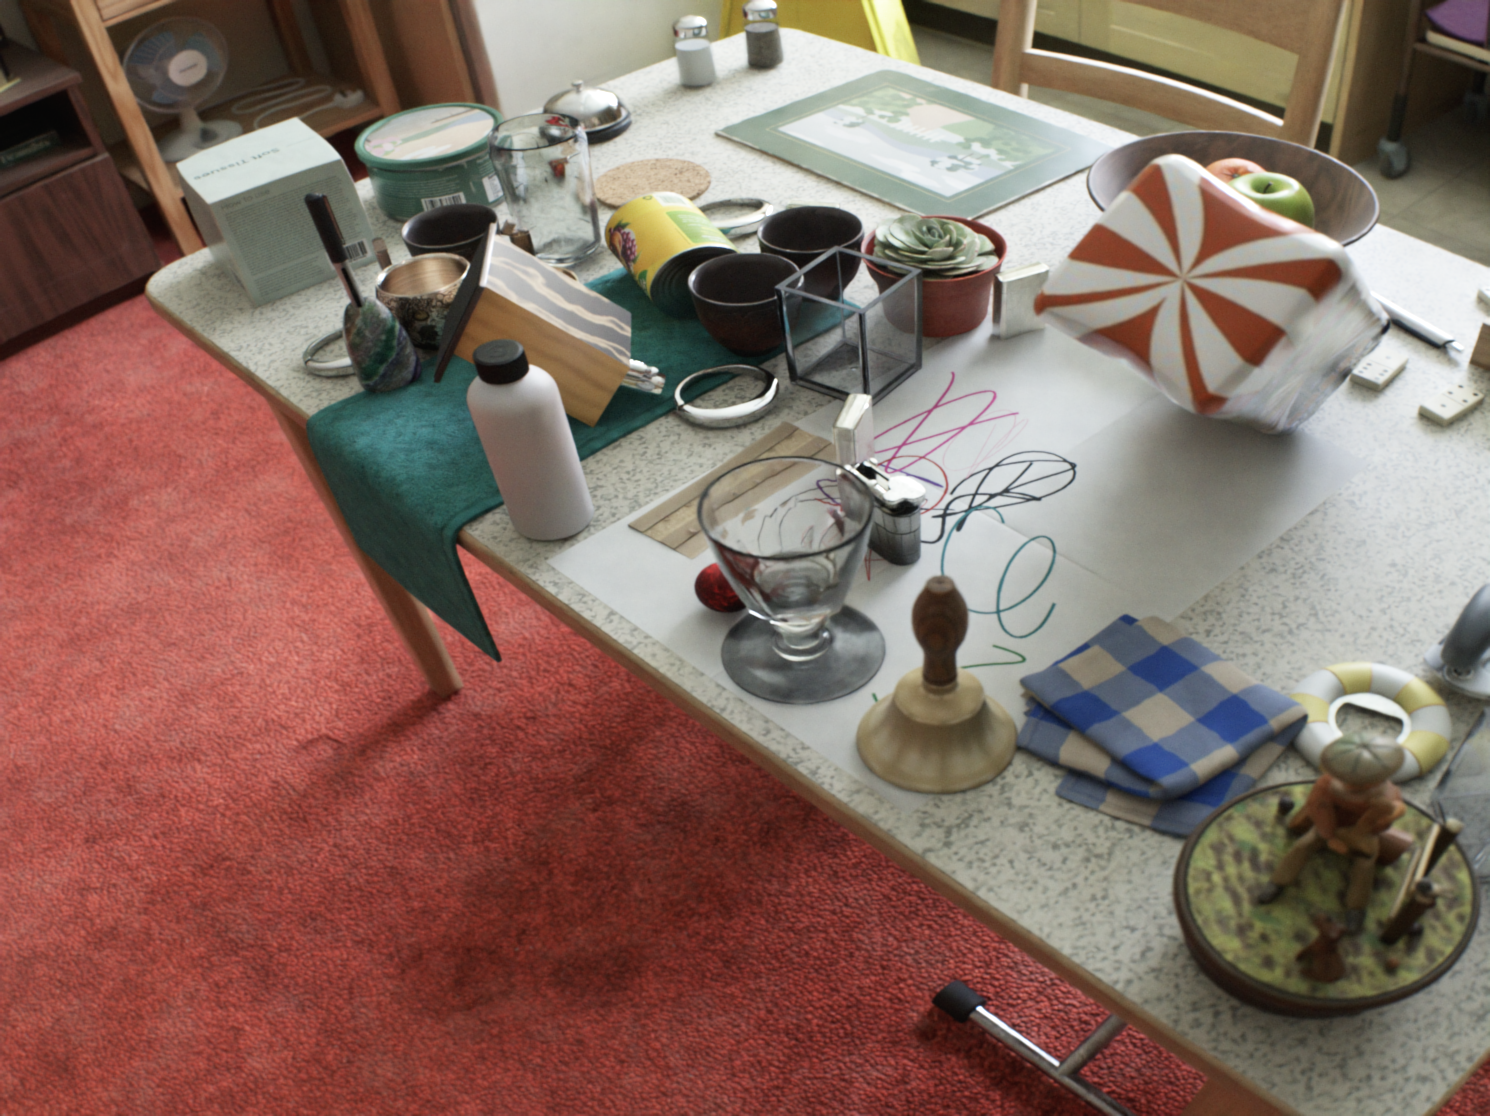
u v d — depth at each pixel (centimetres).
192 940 147.8
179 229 246.0
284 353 108.2
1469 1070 57.5
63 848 158.3
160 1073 135.1
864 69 137.2
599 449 95.5
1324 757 54.6
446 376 103.0
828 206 103.7
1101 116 268.3
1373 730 72.8
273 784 163.7
